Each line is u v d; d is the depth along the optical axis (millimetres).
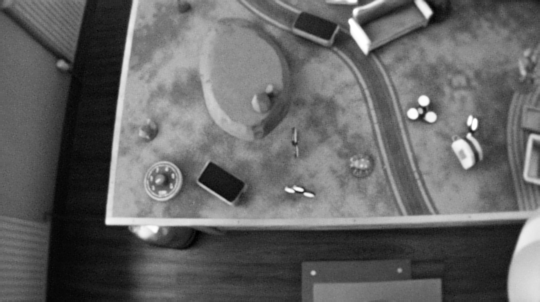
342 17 1130
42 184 1914
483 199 954
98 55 2301
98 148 2146
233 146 1079
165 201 1067
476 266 1734
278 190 1033
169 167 1072
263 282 1855
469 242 1766
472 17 1077
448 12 1087
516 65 1024
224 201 1045
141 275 1941
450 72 1046
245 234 1922
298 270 1847
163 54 1181
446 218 956
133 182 1094
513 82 1010
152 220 1058
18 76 1737
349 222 988
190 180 1072
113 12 2367
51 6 1895
